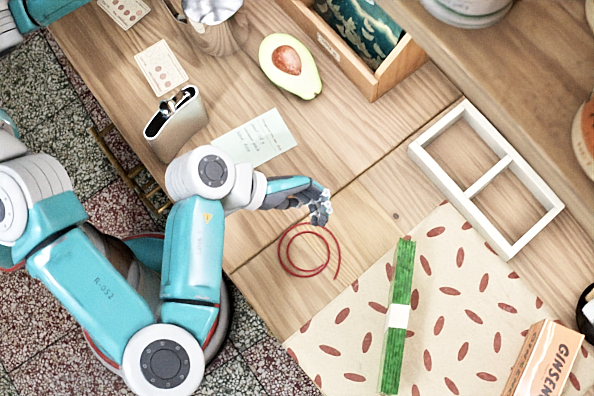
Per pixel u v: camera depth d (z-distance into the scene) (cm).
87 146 201.1
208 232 72.6
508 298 93.2
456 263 95.1
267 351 181.1
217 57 106.3
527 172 95.2
